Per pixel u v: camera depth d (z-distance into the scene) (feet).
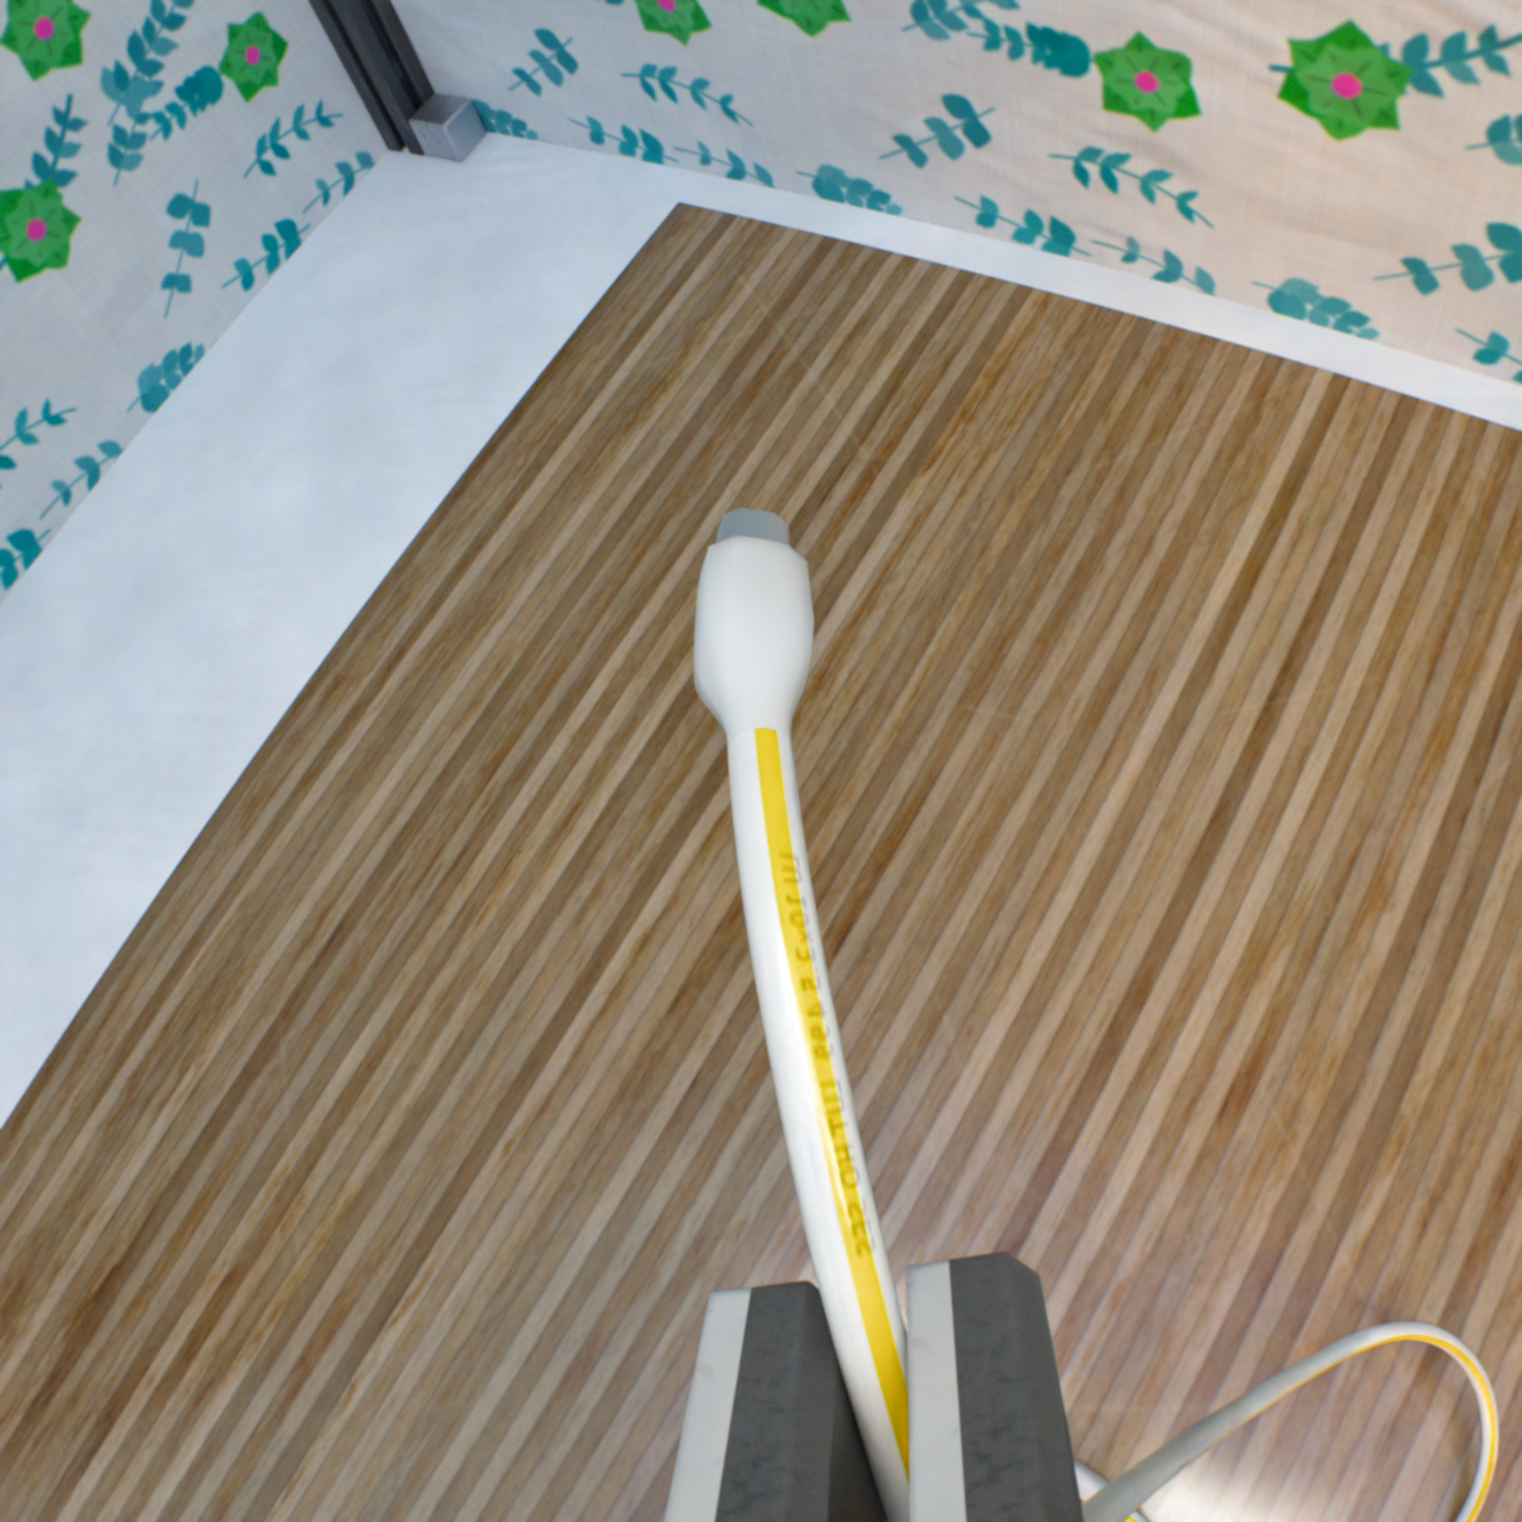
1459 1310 1.234
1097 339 1.868
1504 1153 1.290
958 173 1.919
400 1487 1.370
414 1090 1.578
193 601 2.024
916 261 2.010
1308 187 1.610
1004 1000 1.479
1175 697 1.597
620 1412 1.363
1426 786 1.481
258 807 1.813
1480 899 1.410
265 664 1.933
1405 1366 1.223
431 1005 1.623
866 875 1.580
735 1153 1.465
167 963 1.732
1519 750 1.474
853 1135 0.276
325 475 2.082
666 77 2.044
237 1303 1.501
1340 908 1.442
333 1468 1.392
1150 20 1.515
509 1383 1.400
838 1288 0.270
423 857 1.720
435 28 2.204
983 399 1.861
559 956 1.617
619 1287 1.424
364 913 1.701
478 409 2.071
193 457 2.177
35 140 1.838
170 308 2.190
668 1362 1.378
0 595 2.122
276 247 2.332
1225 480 1.719
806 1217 0.274
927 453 1.838
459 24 2.165
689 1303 1.402
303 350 2.236
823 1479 0.242
